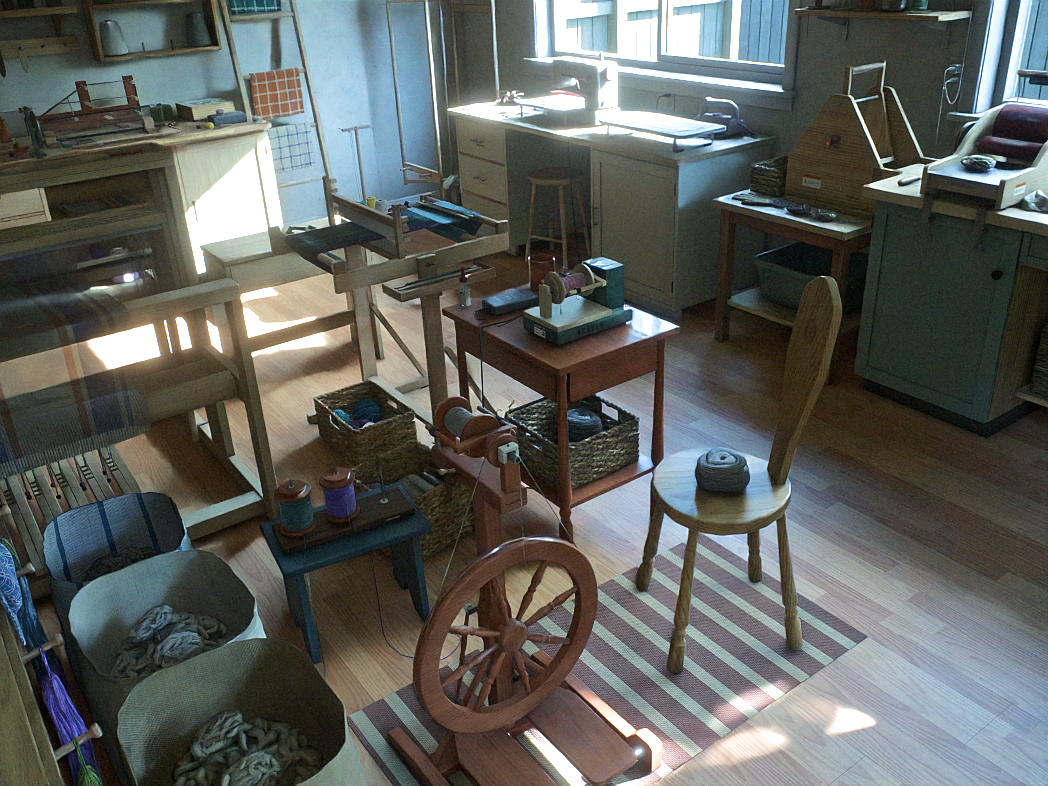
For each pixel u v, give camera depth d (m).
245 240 3.673
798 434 2.138
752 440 3.235
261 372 3.924
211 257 3.557
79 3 4.640
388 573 2.650
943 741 2.030
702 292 4.243
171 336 2.986
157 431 3.487
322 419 3.300
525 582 2.587
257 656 1.710
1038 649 2.269
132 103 4.848
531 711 2.043
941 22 3.360
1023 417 3.298
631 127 4.064
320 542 2.268
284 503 2.231
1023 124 2.983
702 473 2.179
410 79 5.834
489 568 1.781
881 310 3.309
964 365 3.107
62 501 3.073
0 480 2.888
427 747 2.074
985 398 3.074
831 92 3.875
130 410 2.543
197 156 4.658
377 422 3.242
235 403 3.670
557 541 1.873
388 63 5.712
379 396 3.402
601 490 2.651
